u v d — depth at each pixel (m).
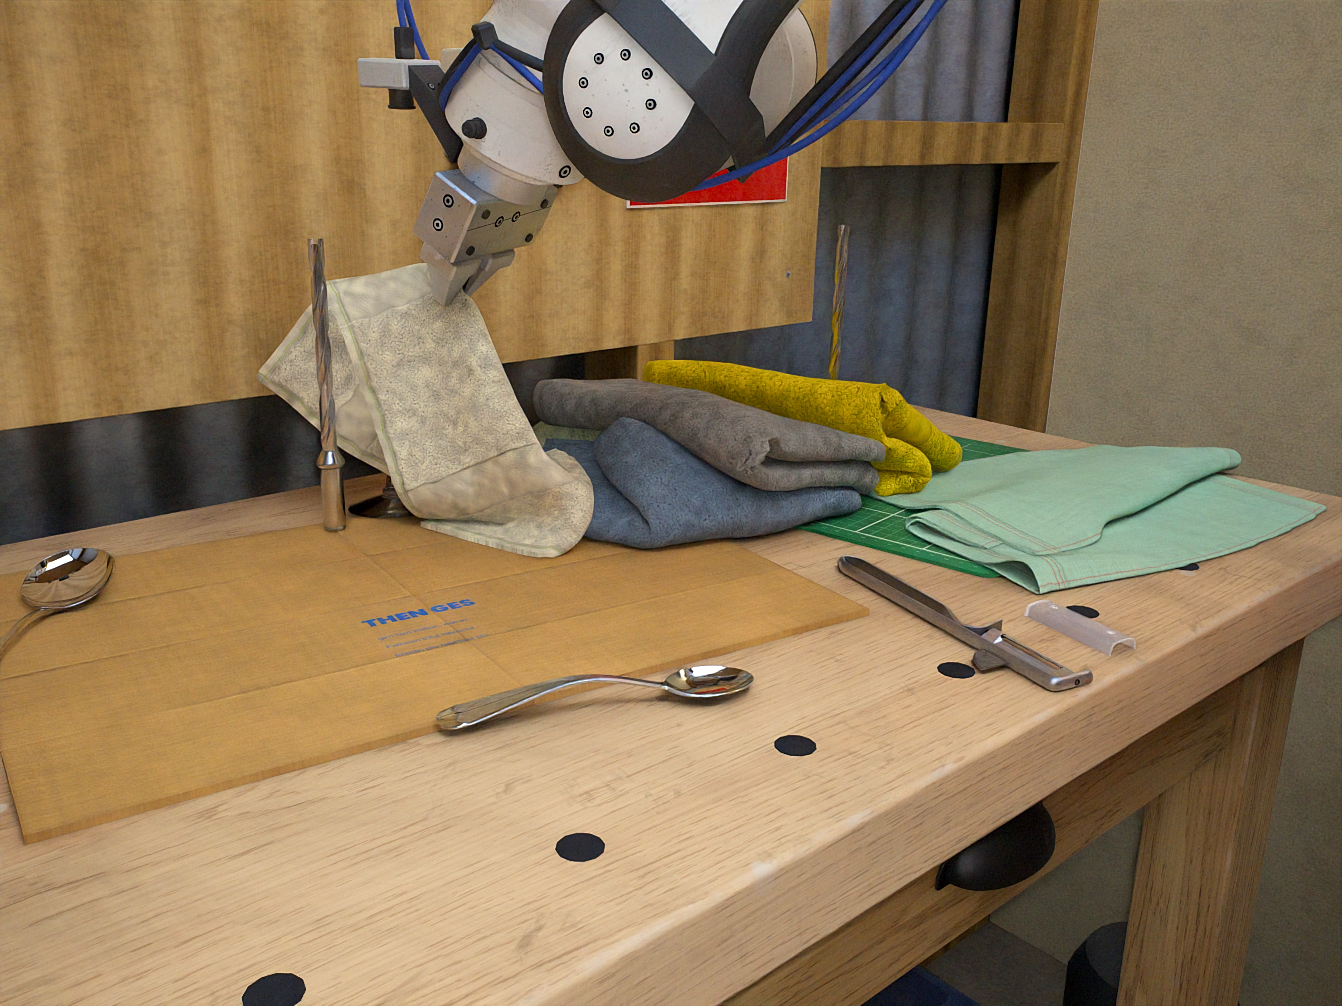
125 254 0.771
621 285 1.048
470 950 0.398
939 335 1.524
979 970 1.716
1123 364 1.497
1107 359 1.511
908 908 0.634
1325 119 1.283
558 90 0.551
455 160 0.721
